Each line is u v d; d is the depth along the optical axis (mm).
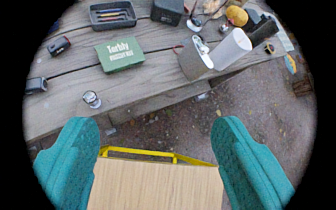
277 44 652
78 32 318
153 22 400
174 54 402
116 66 308
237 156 58
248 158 54
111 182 384
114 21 325
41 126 256
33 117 252
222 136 77
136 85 346
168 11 363
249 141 61
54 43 265
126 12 372
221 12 527
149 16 400
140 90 347
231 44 341
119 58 314
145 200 406
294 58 2360
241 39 340
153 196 416
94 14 337
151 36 388
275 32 427
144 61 366
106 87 320
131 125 1072
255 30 516
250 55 532
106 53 305
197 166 485
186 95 1014
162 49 395
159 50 393
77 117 64
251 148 57
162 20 397
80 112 291
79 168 55
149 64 369
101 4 325
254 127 1530
